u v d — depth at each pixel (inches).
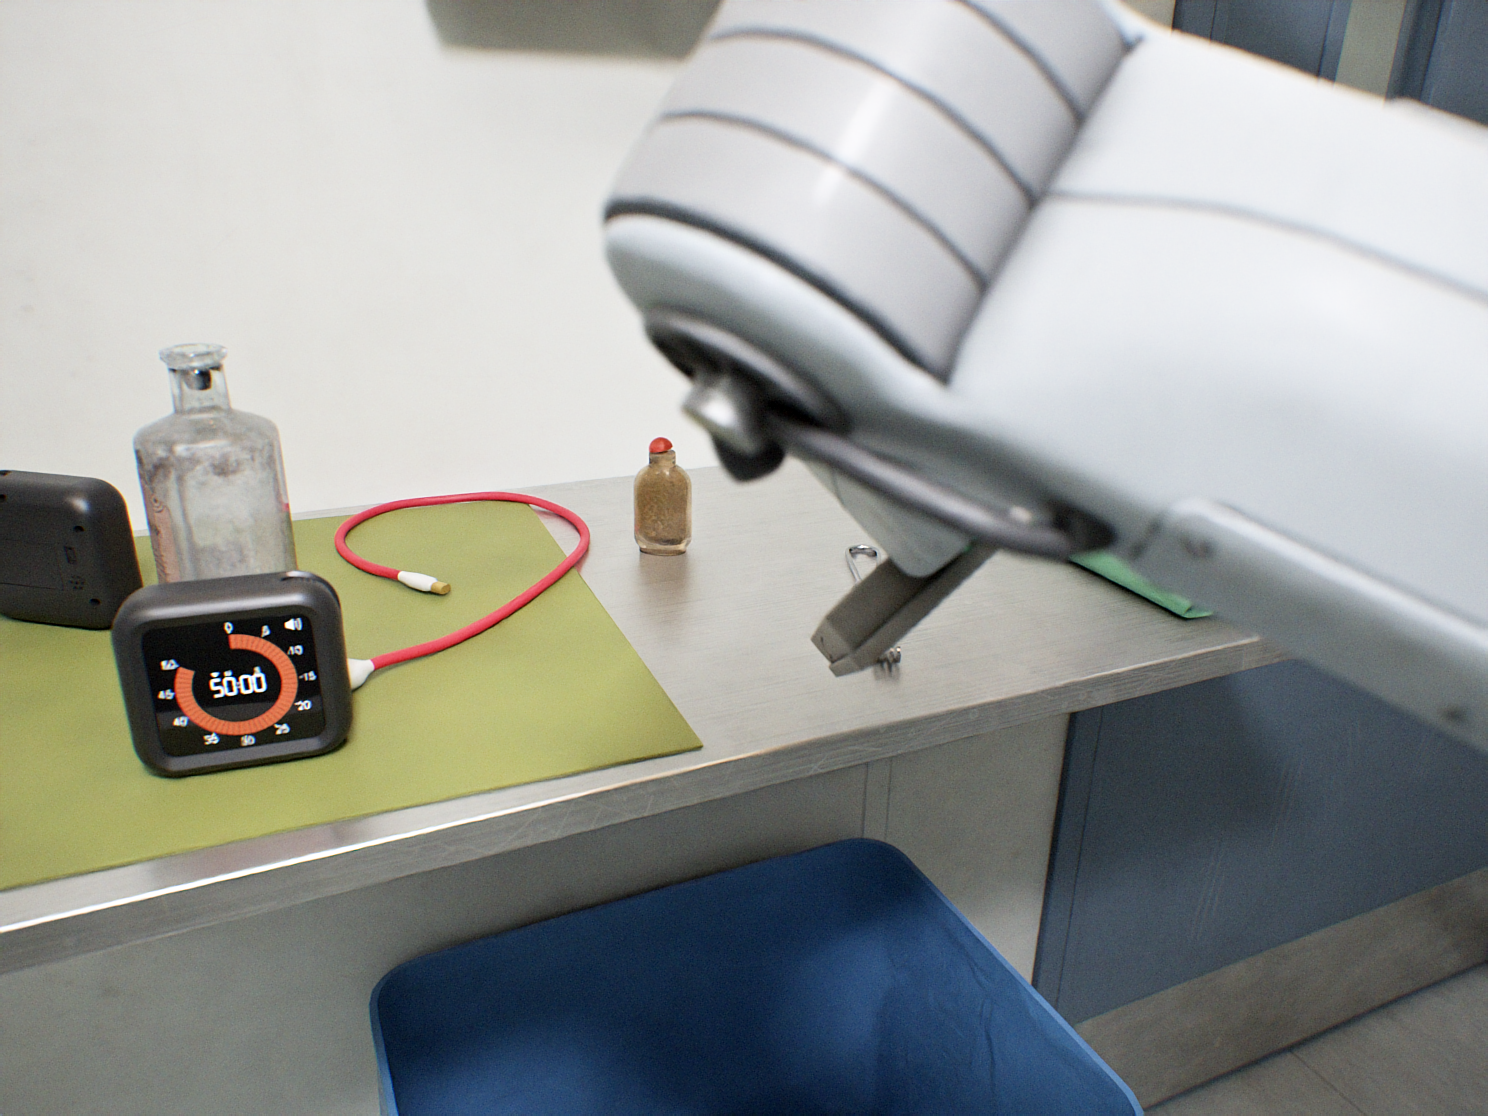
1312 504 5.57
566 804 16.70
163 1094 32.97
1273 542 5.73
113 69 24.01
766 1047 40.54
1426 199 5.32
